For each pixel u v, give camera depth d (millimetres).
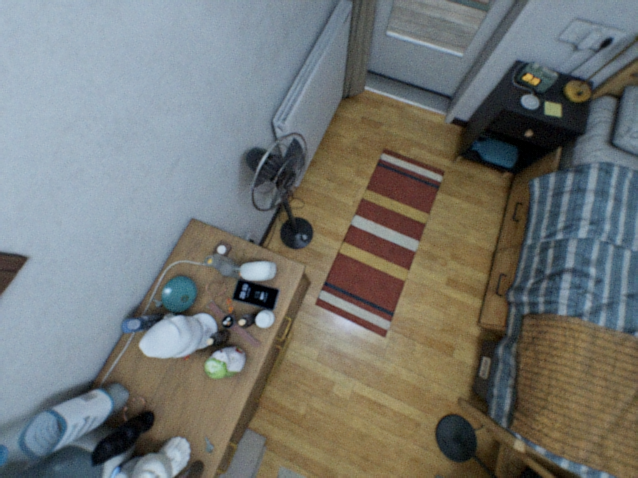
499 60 1416
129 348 697
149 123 554
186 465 624
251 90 872
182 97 611
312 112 1330
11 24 321
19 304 452
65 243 486
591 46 1193
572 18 1151
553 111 1268
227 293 737
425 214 1711
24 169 387
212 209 931
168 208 712
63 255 491
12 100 347
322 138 1885
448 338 1501
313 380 1442
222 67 698
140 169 578
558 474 1196
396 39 1753
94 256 554
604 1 1068
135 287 710
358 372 1453
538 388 958
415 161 1823
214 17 609
